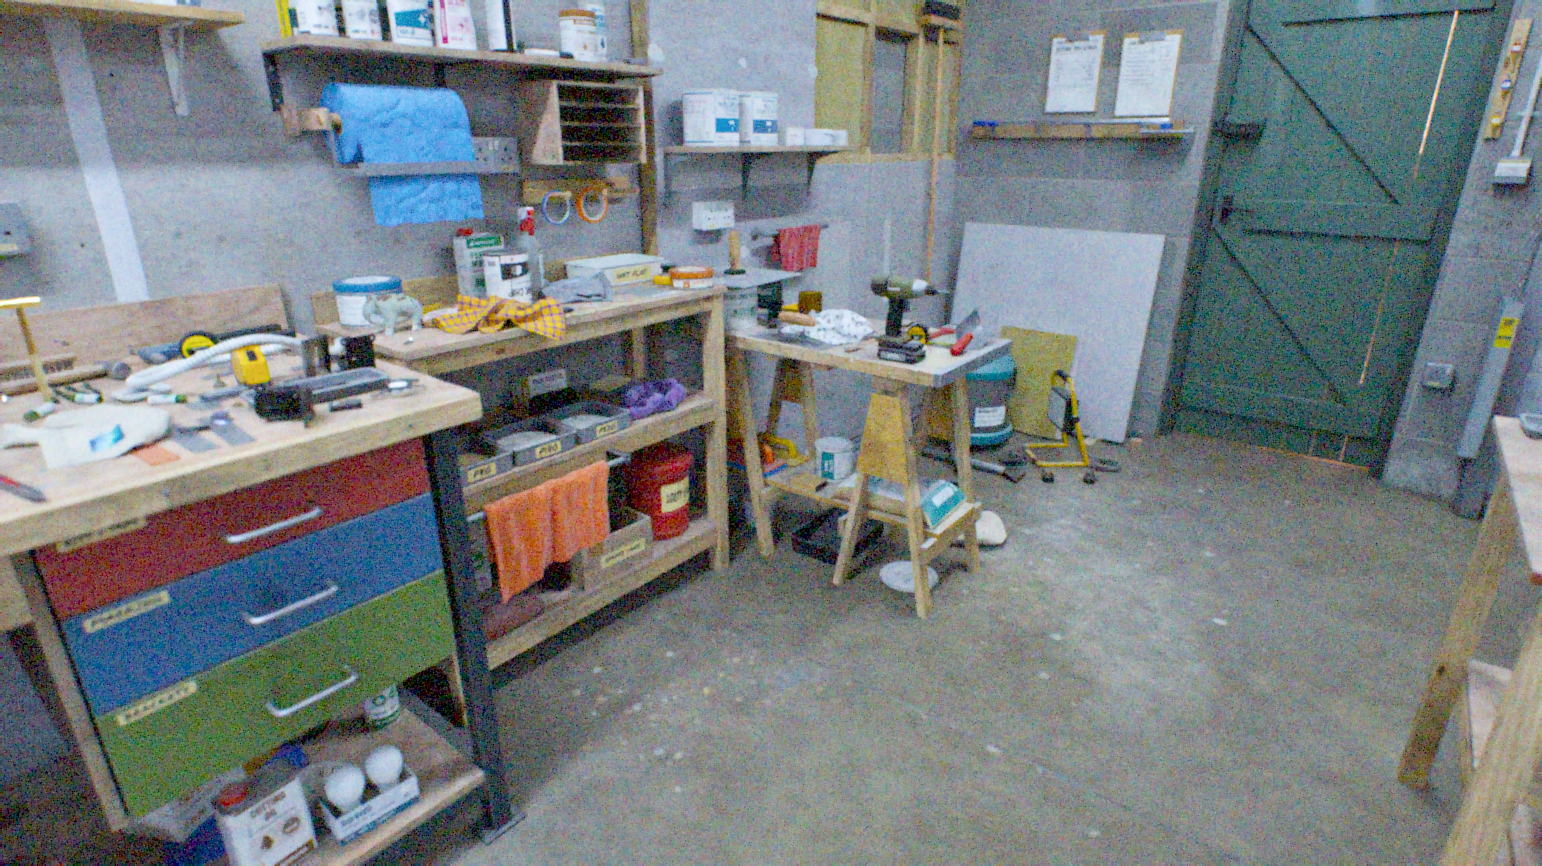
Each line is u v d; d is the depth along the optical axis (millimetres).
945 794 1627
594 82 2178
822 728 1812
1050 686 1951
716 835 1531
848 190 3124
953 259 3945
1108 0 3215
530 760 1717
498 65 1845
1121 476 3179
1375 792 1626
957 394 2337
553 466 1865
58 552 896
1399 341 3057
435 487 1288
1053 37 3373
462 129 1713
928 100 3526
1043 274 3611
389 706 1577
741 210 2650
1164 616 2238
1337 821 1557
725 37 2424
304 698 1161
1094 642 2122
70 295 1401
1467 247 2730
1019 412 3637
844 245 3183
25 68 1294
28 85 1301
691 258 2511
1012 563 2522
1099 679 1975
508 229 2065
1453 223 2746
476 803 1477
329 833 1343
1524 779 1007
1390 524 2774
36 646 972
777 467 2598
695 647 2104
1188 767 1695
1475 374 2755
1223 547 2619
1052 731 1801
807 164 2875
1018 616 2240
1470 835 1062
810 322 2201
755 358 2880
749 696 1917
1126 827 1546
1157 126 3208
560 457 1873
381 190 1595
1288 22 2996
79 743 964
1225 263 3358
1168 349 3431
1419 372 2907
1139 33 3169
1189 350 3538
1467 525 2765
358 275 1789
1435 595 2336
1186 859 1476
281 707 1137
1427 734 1595
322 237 1712
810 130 2583
